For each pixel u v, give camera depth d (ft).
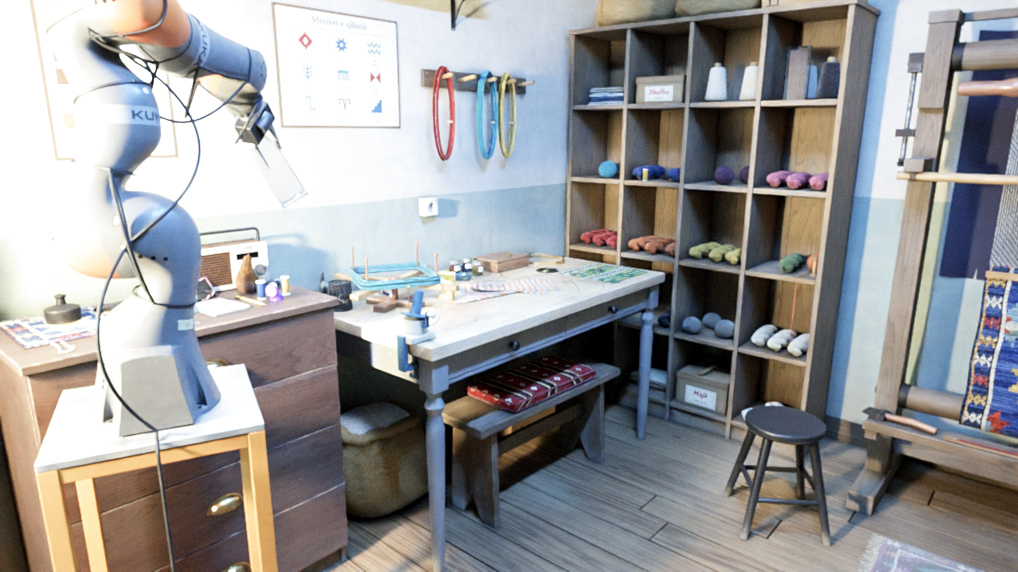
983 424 7.660
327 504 6.828
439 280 7.428
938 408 7.960
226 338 5.696
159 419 4.058
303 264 7.773
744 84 9.371
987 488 8.772
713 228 10.801
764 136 9.187
